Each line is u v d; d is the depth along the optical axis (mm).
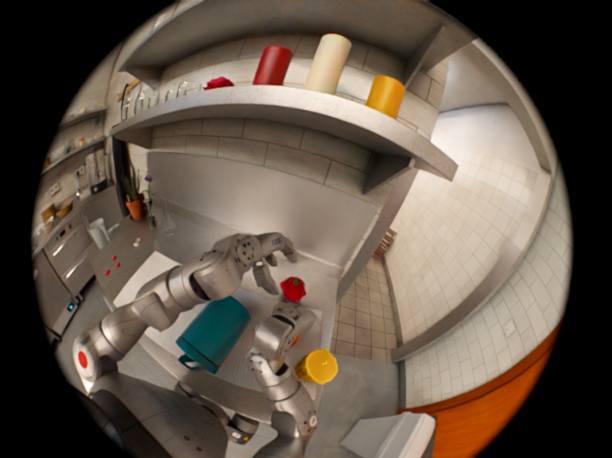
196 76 257
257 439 452
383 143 180
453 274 931
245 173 467
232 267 171
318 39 171
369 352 1200
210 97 141
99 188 492
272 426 143
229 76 272
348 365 1075
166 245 480
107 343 60
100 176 458
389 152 239
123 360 408
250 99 143
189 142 431
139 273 342
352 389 894
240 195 517
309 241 559
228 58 223
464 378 363
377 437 347
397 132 132
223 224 595
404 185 375
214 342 235
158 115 155
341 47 116
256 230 587
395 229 2346
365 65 205
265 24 112
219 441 84
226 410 574
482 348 364
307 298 507
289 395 164
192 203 589
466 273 780
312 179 441
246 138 403
